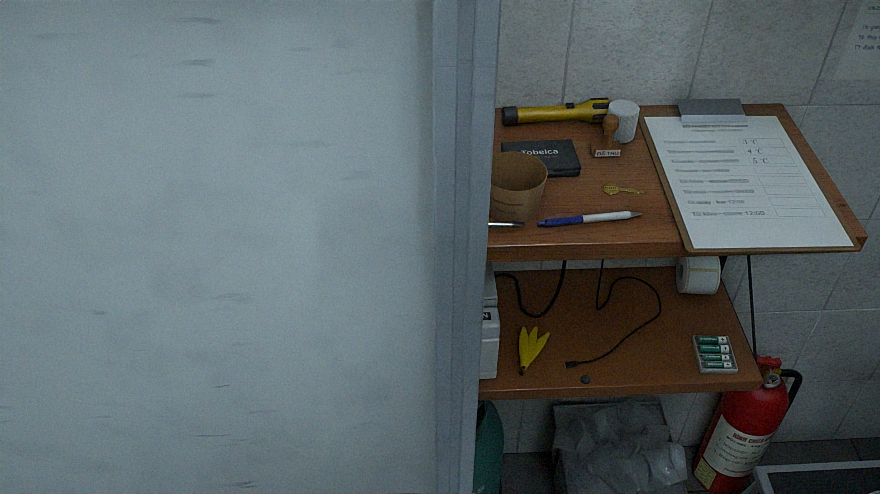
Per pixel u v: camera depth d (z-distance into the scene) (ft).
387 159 1.957
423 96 1.827
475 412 2.427
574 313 4.545
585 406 5.677
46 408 2.638
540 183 3.347
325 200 2.014
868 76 3.922
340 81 1.780
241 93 1.788
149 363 2.455
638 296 4.644
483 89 1.614
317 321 2.332
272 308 2.304
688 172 3.559
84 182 1.942
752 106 3.991
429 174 1.990
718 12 3.655
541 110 3.806
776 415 5.255
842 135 4.189
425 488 3.115
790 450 6.313
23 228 2.076
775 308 5.174
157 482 3.005
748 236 3.241
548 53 3.776
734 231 3.263
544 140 3.670
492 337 3.939
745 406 5.282
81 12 1.624
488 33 1.525
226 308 2.303
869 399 5.990
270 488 3.039
